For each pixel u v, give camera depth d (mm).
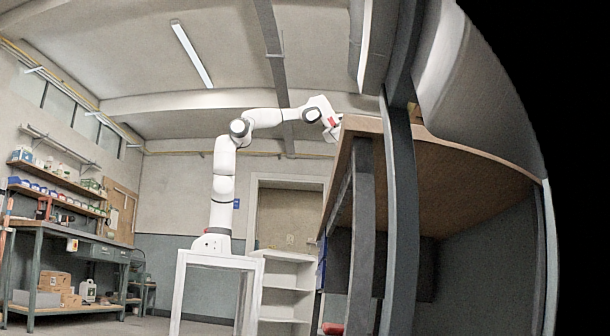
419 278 1242
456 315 1016
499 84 130
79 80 3749
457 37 131
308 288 2971
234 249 5006
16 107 2992
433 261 1217
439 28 159
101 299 4076
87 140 4175
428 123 279
